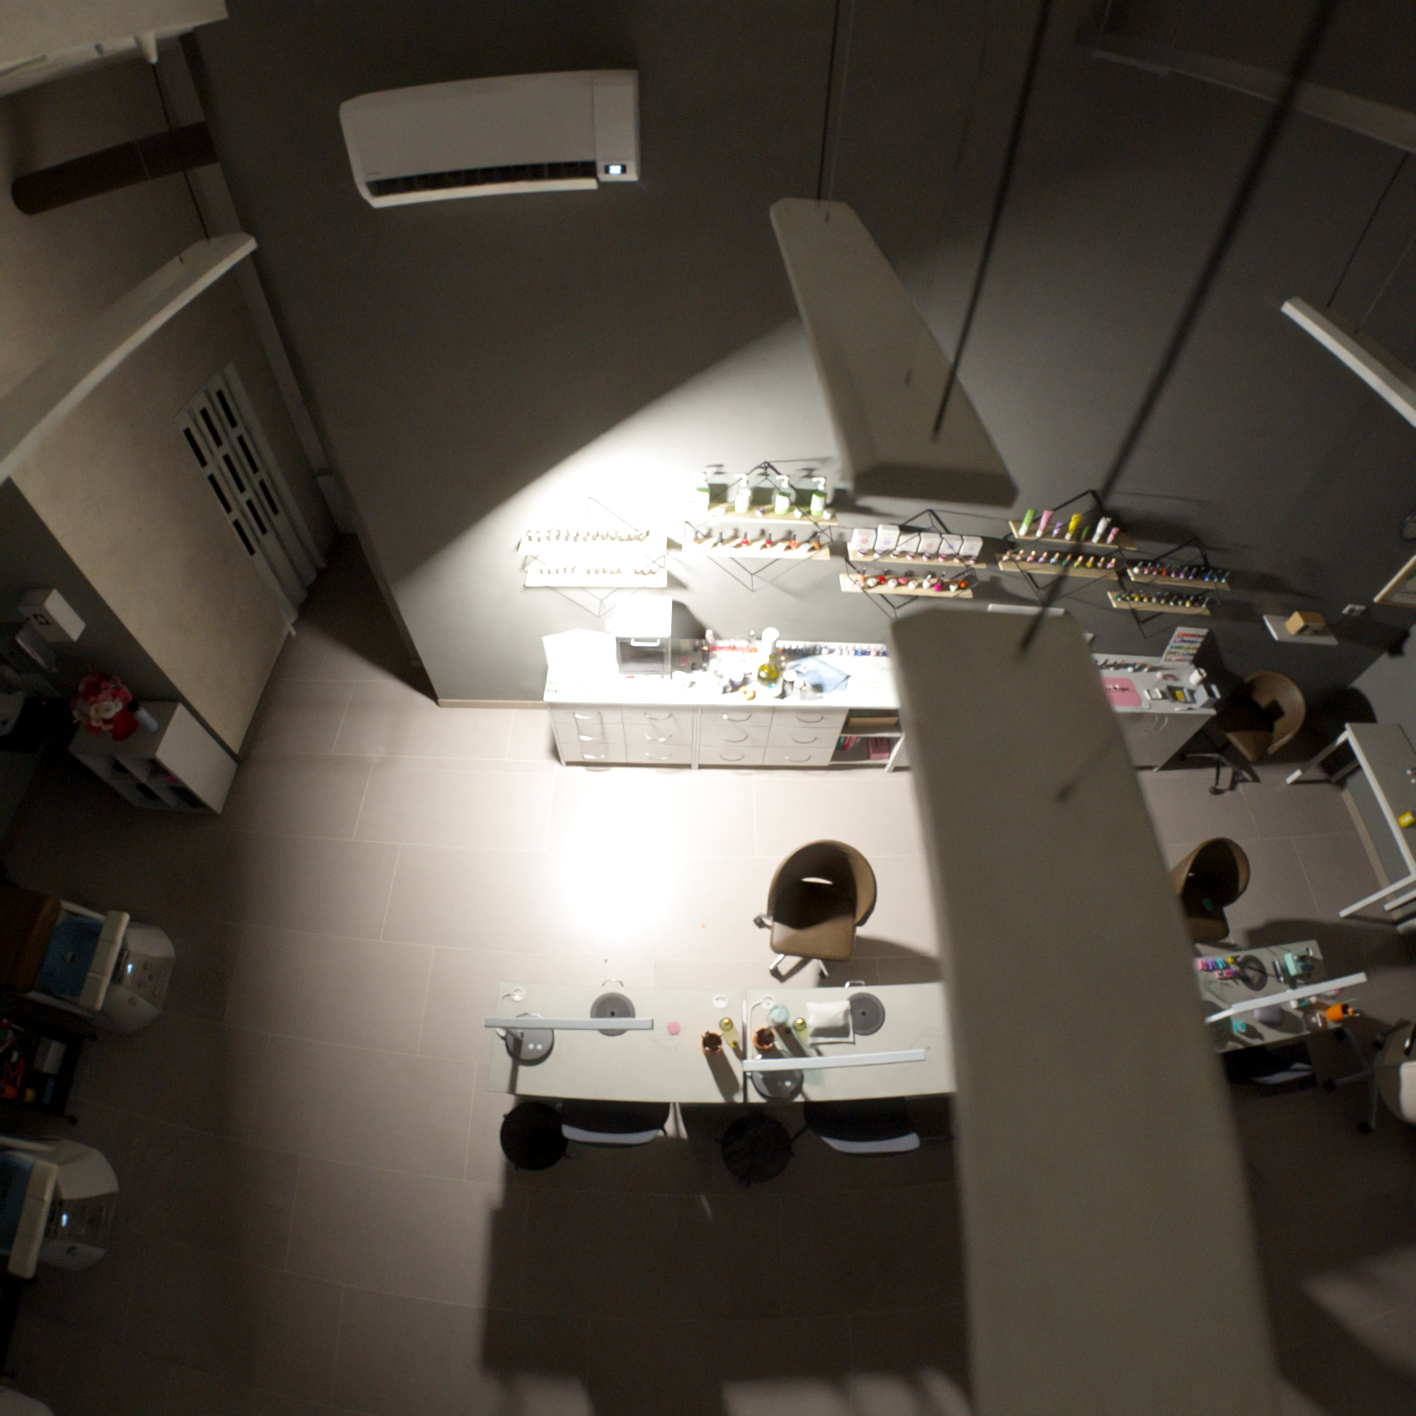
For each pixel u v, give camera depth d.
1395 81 1.300
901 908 3.794
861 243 1.450
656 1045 2.656
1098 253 2.036
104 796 4.096
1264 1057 2.706
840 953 3.214
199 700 3.808
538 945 3.663
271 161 1.804
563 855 3.979
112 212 2.506
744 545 3.277
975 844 0.572
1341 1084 2.973
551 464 2.983
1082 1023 0.473
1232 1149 0.413
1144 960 0.500
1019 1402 0.326
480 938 3.675
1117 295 2.158
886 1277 2.663
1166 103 1.557
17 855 3.783
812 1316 2.570
